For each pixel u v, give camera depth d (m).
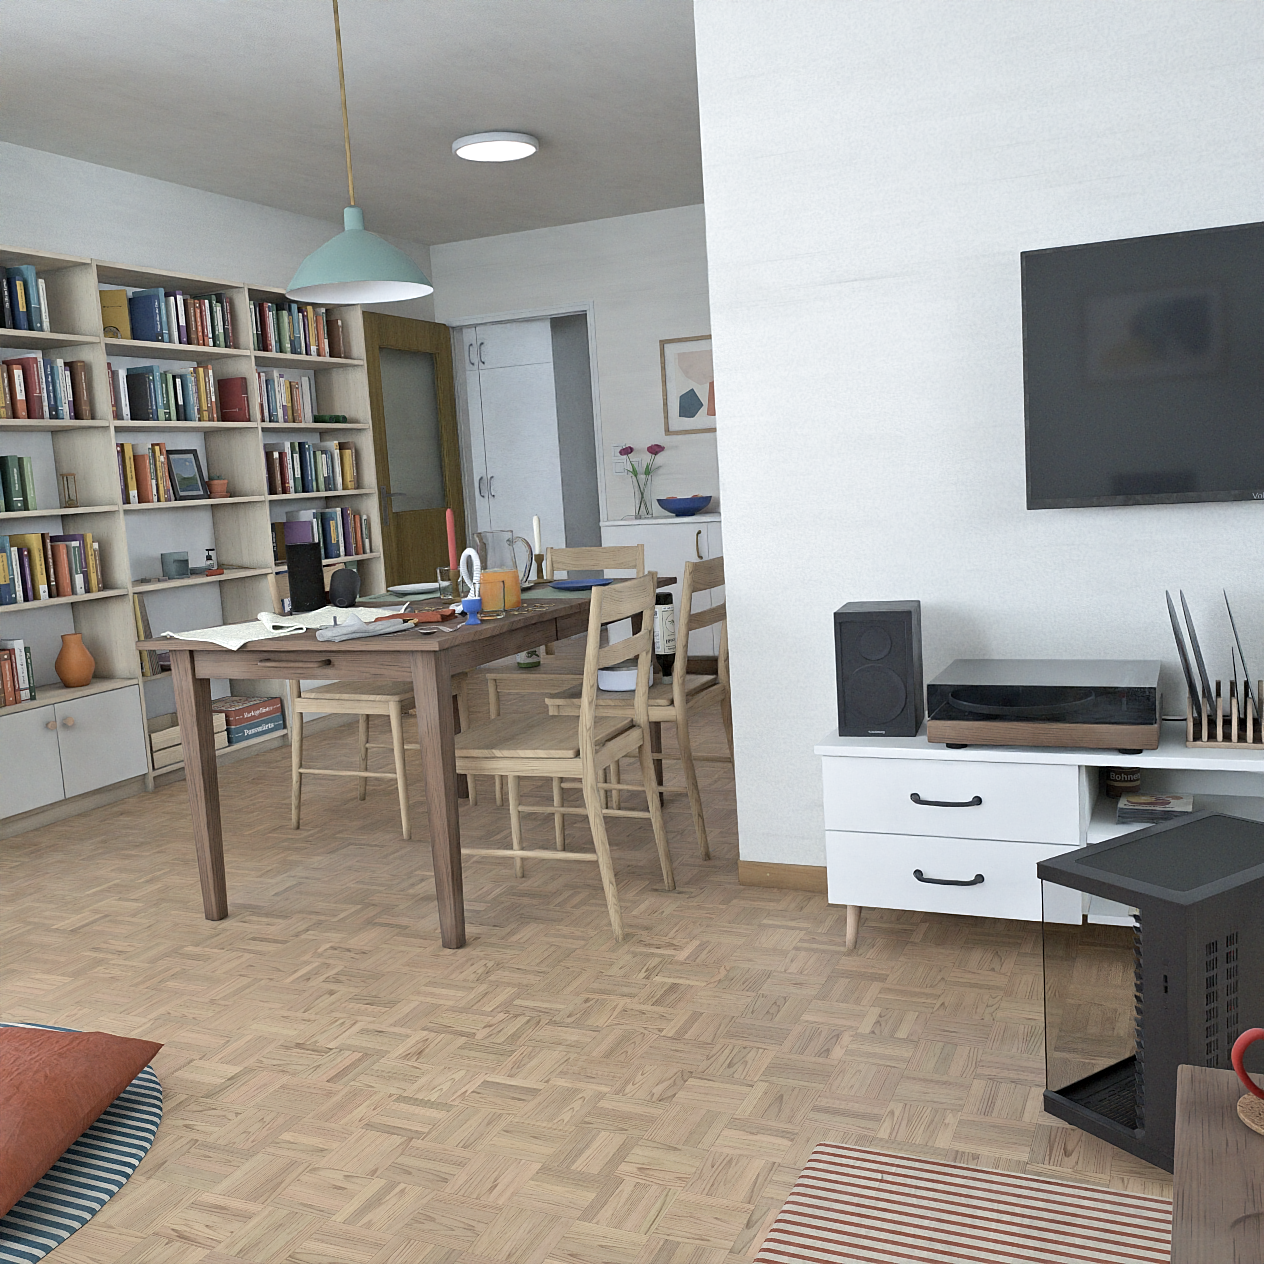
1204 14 2.601
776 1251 1.746
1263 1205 1.075
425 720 2.890
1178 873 1.902
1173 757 2.431
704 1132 2.082
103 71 3.899
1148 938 1.827
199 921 3.276
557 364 8.220
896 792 2.676
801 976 2.686
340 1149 2.100
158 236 5.249
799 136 2.975
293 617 3.458
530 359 8.226
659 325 6.598
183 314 4.986
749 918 3.048
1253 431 2.578
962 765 2.611
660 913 3.121
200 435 5.429
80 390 4.525
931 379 2.927
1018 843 2.585
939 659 3.009
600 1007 2.594
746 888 3.265
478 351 8.375
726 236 3.081
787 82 2.970
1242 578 2.716
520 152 5.010
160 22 3.529
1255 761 2.370
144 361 5.144
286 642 2.950
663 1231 1.818
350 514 5.953
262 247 5.831
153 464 4.837
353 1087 2.315
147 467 4.792
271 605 5.421
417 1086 2.303
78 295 4.574
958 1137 2.018
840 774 2.722
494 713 4.190
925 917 2.982
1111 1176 1.884
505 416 8.359
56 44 3.647
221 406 5.328
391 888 3.446
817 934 2.918
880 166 2.909
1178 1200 1.089
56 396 4.428
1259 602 2.709
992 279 2.842
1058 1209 1.802
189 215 5.411
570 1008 2.598
